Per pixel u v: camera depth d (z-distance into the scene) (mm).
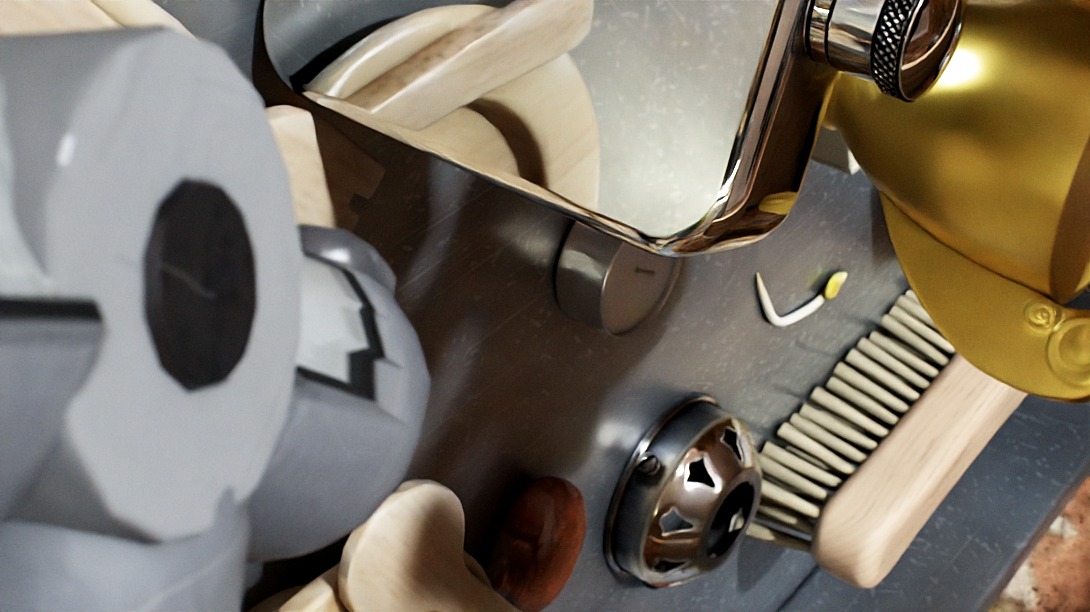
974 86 279
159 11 243
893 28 203
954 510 698
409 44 252
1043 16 281
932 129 285
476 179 350
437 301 357
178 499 50
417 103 252
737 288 490
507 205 365
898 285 615
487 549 424
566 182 236
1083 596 727
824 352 577
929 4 202
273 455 63
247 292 54
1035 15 282
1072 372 283
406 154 326
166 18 245
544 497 417
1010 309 292
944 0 204
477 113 245
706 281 470
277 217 58
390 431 72
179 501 50
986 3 293
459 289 362
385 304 76
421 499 318
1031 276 284
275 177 58
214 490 53
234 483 54
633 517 473
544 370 410
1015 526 689
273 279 57
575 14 231
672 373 476
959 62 283
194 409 51
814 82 222
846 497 539
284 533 69
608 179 231
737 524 572
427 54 250
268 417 57
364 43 258
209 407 52
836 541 534
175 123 50
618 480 475
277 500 65
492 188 357
